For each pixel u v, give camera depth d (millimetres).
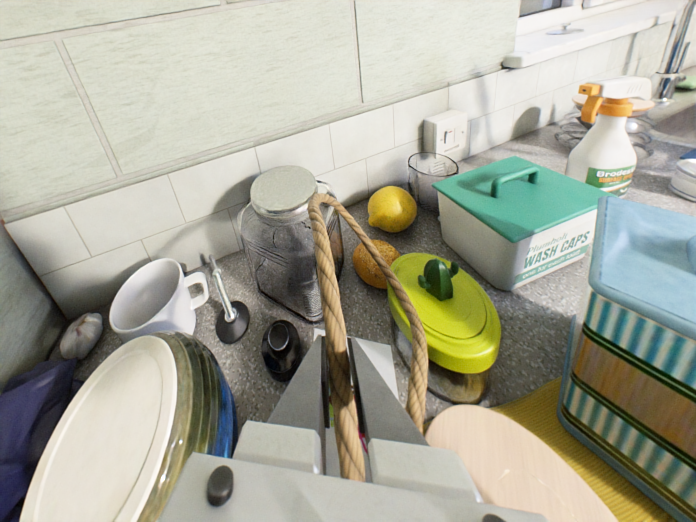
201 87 363
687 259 160
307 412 78
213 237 424
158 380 195
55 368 277
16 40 289
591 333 172
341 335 115
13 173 319
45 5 287
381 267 278
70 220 347
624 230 188
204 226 413
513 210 301
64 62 308
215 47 355
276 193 312
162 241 397
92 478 162
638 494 177
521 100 584
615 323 159
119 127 343
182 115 365
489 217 298
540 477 132
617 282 159
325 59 412
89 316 348
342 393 106
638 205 206
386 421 74
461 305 234
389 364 267
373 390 87
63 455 176
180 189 385
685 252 164
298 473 54
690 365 138
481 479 135
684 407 145
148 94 344
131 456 164
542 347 258
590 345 174
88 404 197
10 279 319
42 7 287
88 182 349
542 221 280
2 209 325
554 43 554
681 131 615
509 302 299
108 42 315
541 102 609
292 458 61
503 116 578
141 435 171
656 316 143
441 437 150
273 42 379
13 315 311
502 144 600
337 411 104
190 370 203
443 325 223
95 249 368
